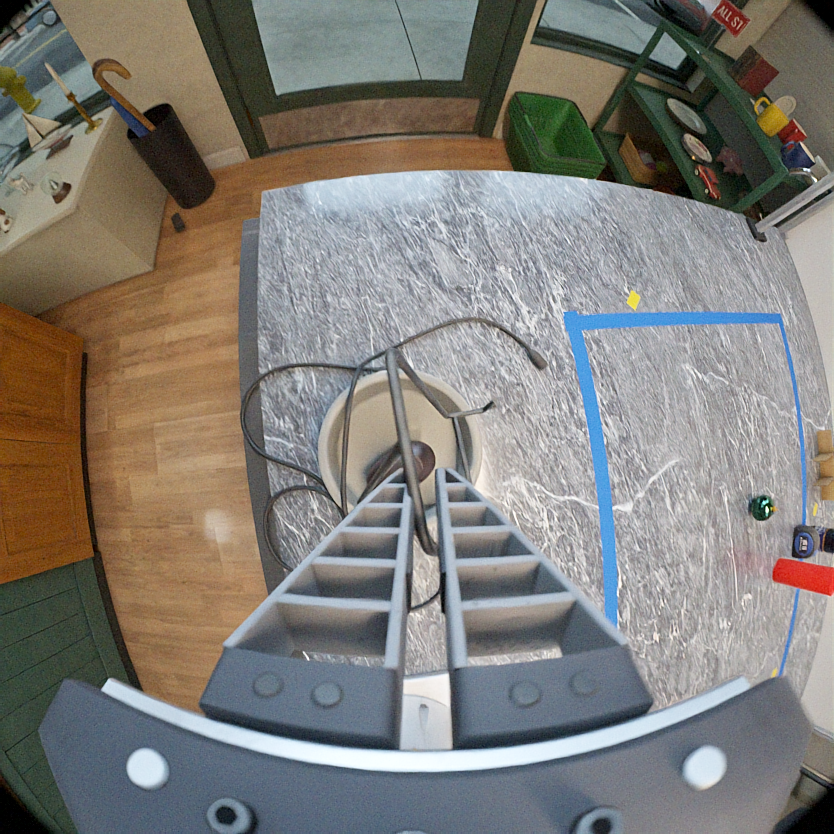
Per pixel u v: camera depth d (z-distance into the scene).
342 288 0.468
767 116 0.481
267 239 0.470
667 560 0.453
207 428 1.149
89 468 1.084
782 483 0.489
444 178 0.503
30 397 0.759
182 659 1.019
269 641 0.056
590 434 0.467
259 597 1.089
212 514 1.113
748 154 0.868
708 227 0.547
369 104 1.142
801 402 0.519
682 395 0.488
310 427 0.442
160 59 0.635
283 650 0.060
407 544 0.081
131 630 1.011
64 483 0.889
